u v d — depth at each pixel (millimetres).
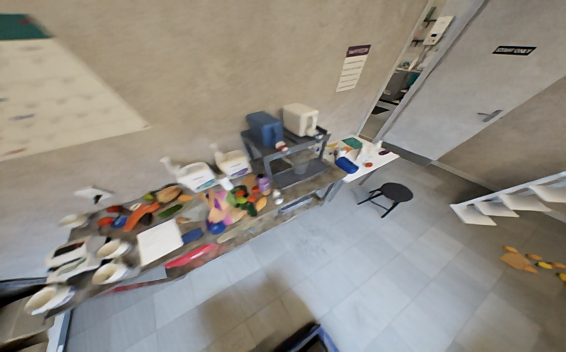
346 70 992
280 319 1137
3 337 918
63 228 908
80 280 670
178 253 739
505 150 1648
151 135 733
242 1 530
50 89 479
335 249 1476
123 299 1248
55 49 428
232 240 1391
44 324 1052
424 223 1637
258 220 899
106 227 848
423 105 1793
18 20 373
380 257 1414
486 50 1262
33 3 367
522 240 1485
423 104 1787
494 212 1456
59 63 449
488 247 1449
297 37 703
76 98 520
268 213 906
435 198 1860
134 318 1164
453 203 1803
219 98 750
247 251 1486
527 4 1038
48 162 624
